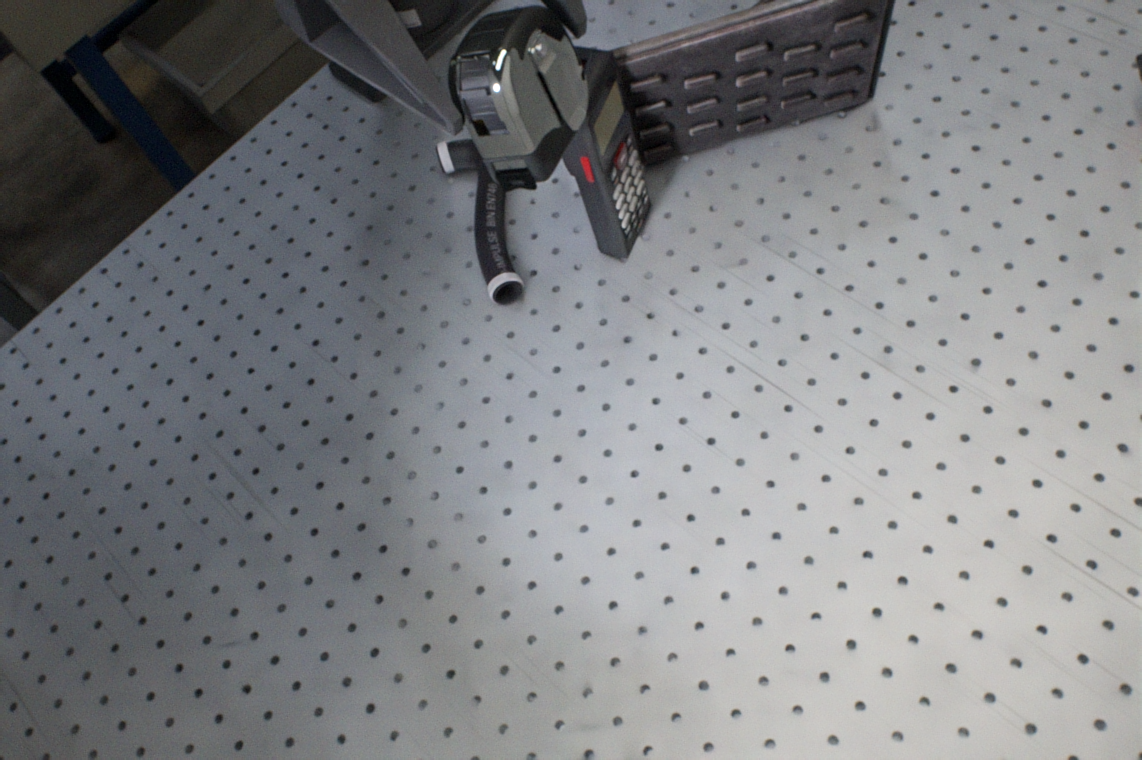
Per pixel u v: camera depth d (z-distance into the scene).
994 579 0.626
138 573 0.766
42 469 0.835
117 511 0.798
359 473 0.765
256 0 2.158
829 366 0.720
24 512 0.818
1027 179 0.758
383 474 0.760
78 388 0.869
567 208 0.844
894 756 0.591
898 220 0.766
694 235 0.801
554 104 0.444
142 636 0.740
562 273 0.812
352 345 0.825
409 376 0.798
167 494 0.795
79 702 0.725
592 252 0.816
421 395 0.786
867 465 0.679
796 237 0.779
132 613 0.751
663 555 0.681
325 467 0.774
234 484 0.786
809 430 0.700
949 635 0.616
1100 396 0.666
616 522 0.700
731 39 0.699
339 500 0.758
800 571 0.655
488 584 0.699
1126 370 0.678
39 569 0.788
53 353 0.895
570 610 0.677
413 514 0.738
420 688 0.674
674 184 0.830
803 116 0.822
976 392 0.687
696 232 0.802
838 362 0.720
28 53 1.424
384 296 0.842
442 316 0.819
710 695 0.630
